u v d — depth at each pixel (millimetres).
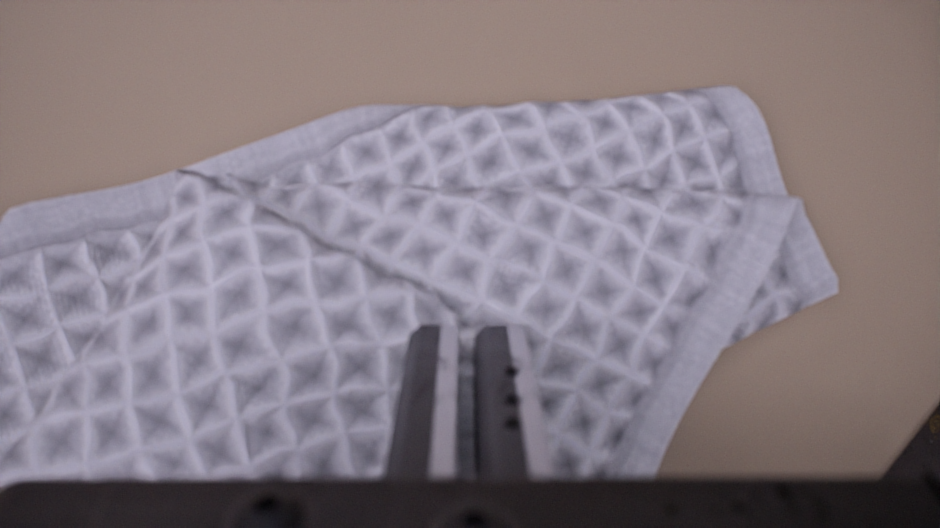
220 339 131
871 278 171
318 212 153
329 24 184
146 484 66
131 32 180
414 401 101
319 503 64
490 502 64
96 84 175
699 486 65
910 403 162
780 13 193
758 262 147
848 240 174
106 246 155
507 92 181
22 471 125
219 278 133
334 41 183
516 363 113
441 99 179
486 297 147
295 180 166
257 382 131
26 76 175
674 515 62
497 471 85
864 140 183
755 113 169
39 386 143
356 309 134
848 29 193
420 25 186
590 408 150
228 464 131
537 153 160
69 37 179
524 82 182
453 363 113
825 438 159
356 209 152
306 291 133
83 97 174
